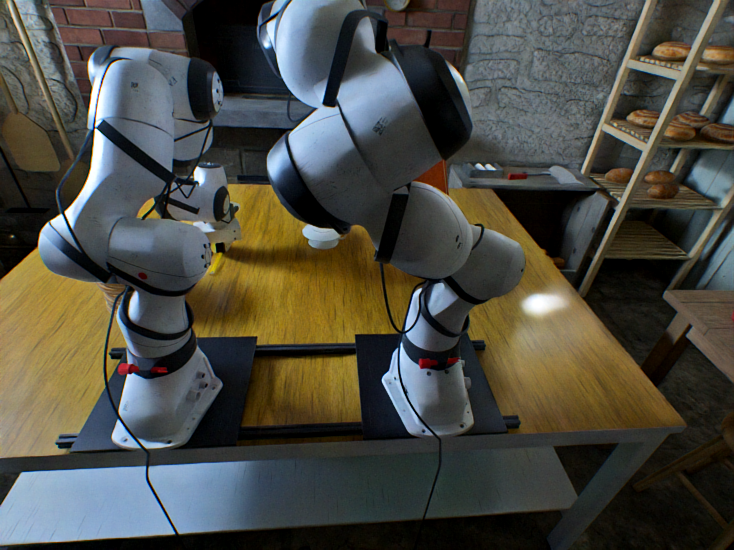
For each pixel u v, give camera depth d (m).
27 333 0.977
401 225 0.412
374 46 0.437
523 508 1.192
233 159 2.322
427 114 0.348
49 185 2.373
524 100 2.226
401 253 0.424
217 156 2.307
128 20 1.898
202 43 2.101
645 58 2.016
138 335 0.683
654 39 2.079
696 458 1.298
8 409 0.805
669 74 1.820
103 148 0.594
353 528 1.340
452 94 0.346
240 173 2.374
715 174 2.355
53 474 1.198
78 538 1.066
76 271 0.605
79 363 0.910
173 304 0.674
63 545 1.255
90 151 2.272
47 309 1.050
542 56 2.097
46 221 2.505
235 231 1.241
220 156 2.308
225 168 2.351
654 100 2.264
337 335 1.030
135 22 1.905
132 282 0.612
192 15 2.044
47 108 2.114
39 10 1.871
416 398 0.773
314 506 1.164
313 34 0.365
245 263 1.274
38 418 0.793
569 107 2.264
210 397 0.812
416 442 0.811
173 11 1.882
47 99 2.027
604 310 2.389
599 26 2.033
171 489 1.181
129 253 0.591
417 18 1.955
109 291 0.991
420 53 0.353
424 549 1.301
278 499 1.175
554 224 2.668
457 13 1.961
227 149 2.289
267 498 1.175
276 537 1.305
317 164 0.378
